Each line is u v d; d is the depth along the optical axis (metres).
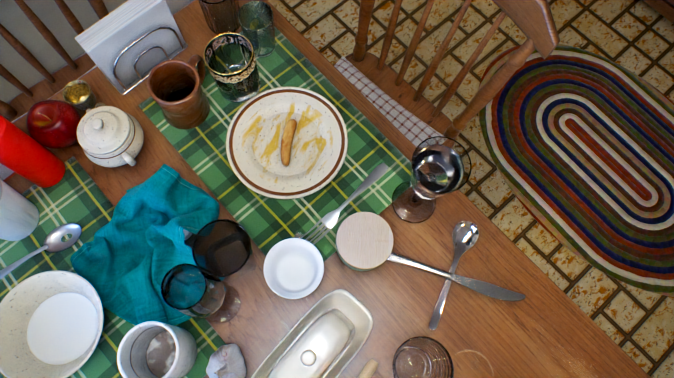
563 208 1.610
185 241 0.772
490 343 0.768
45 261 0.803
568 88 1.752
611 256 1.561
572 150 1.676
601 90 1.750
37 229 0.820
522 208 1.617
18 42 1.133
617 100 1.737
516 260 0.810
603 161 1.664
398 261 0.801
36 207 0.828
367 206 0.833
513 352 0.764
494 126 1.703
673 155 1.672
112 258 0.792
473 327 0.776
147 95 0.903
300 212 0.832
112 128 0.789
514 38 1.826
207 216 0.772
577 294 1.529
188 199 0.802
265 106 0.877
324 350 0.709
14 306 0.737
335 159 0.844
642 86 1.756
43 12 1.479
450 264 0.807
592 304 1.520
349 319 0.771
